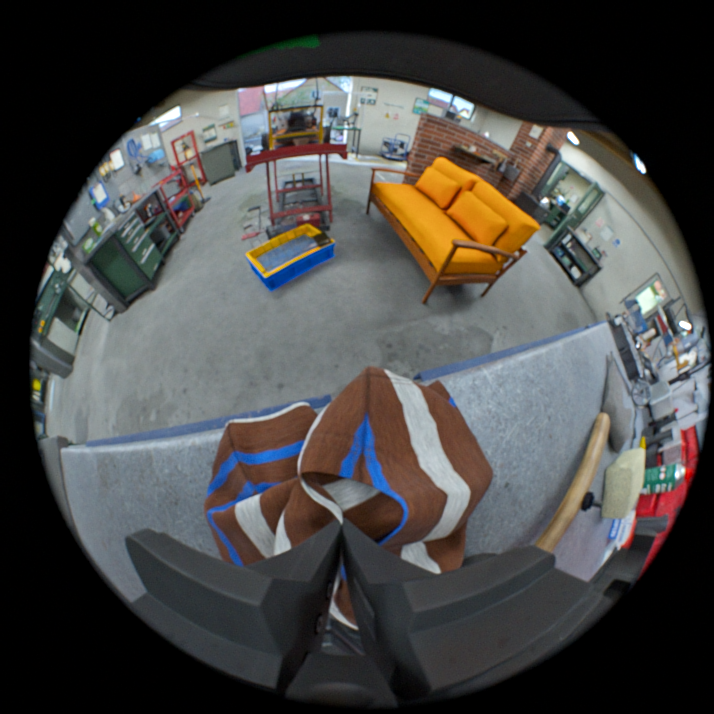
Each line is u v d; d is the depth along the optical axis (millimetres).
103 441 94
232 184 1966
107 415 622
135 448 82
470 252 1026
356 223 1597
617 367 223
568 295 2004
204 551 70
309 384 1023
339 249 1418
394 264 1430
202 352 982
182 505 80
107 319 817
